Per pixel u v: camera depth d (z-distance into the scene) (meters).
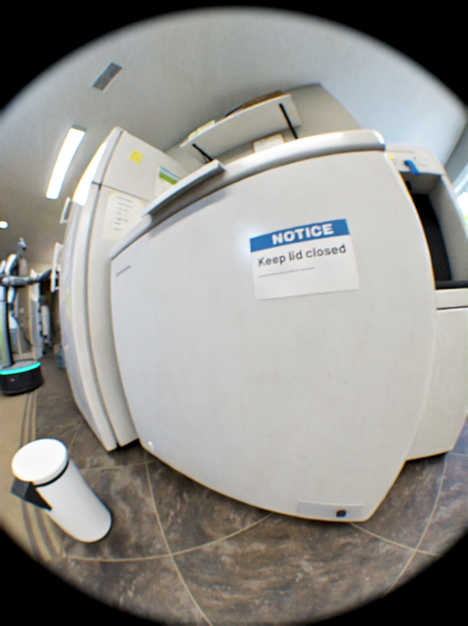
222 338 0.298
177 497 0.348
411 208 0.132
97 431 0.500
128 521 0.210
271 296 0.250
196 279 0.318
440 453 0.195
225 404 0.307
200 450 0.360
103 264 0.560
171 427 0.408
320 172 0.190
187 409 0.363
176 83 0.456
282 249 0.235
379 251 0.169
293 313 0.236
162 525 0.229
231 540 0.201
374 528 0.122
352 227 0.183
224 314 0.293
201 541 0.194
